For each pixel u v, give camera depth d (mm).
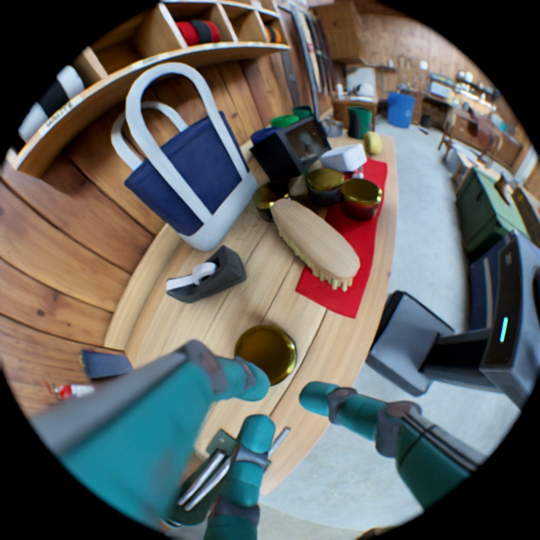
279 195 313
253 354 193
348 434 622
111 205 240
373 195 250
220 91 312
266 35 158
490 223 473
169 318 326
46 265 125
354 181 278
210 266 284
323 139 339
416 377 505
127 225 294
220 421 199
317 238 232
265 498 418
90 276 233
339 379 193
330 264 209
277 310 270
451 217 995
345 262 204
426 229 1054
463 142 1356
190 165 236
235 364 56
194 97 268
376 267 251
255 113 475
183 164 223
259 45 176
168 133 278
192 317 309
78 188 155
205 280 286
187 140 204
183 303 332
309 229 243
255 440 53
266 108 503
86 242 210
